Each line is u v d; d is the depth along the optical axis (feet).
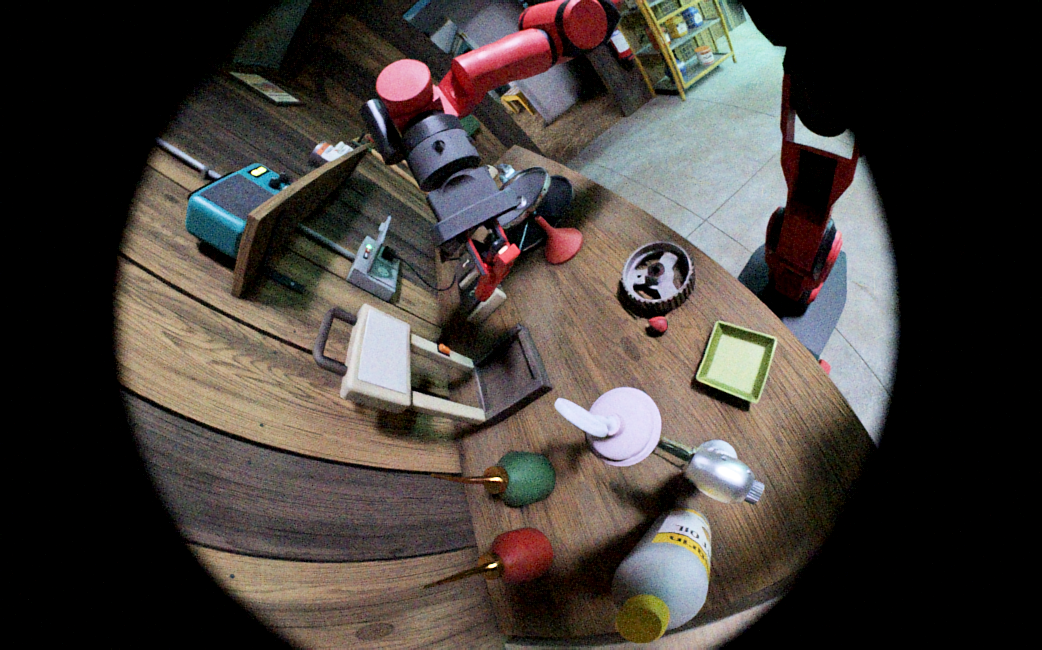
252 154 1.654
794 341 0.664
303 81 3.769
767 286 2.330
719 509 0.629
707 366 0.888
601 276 1.517
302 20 2.581
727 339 0.875
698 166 4.208
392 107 0.734
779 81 2.833
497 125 6.230
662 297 1.141
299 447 0.935
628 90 5.905
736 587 0.411
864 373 1.297
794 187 0.985
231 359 0.870
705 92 4.604
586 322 1.461
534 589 0.899
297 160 2.264
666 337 1.100
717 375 0.855
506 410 1.464
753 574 0.399
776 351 0.712
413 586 0.827
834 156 0.575
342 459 1.075
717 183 3.780
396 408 1.108
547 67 0.869
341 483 0.983
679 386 0.969
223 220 0.849
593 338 1.386
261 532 0.547
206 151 1.131
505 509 1.255
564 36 0.698
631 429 0.957
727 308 0.931
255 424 0.818
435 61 4.564
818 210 0.939
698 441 0.815
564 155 8.102
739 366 0.800
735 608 0.375
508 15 6.295
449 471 1.541
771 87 3.023
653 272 1.206
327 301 1.642
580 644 0.612
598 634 0.655
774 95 2.959
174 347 0.616
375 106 0.798
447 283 2.931
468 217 0.949
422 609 0.751
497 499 1.321
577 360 1.398
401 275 2.666
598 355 1.321
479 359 1.787
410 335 1.487
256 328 1.088
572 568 0.864
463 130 0.870
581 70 11.785
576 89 9.189
